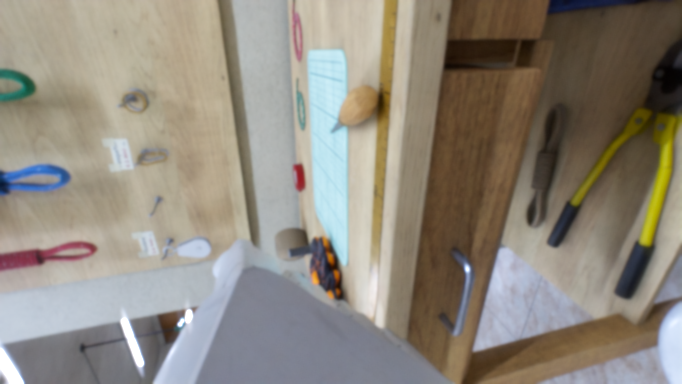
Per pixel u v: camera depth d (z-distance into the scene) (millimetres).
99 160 757
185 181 830
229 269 79
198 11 689
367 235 398
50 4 623
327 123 507
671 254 594
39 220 777
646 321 675
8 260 730
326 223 603
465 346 485
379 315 391
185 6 679
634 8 602
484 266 421
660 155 577
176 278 961
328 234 598
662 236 603
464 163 343
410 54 257
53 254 819
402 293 369
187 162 812
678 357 533
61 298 892
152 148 777
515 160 360
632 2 600
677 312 529
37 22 629
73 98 694
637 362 965
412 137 288
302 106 685
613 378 1039
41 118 694
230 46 748
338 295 555
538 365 587
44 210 771
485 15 303
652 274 626
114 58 684
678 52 541
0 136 689
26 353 2602
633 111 623
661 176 577
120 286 924
